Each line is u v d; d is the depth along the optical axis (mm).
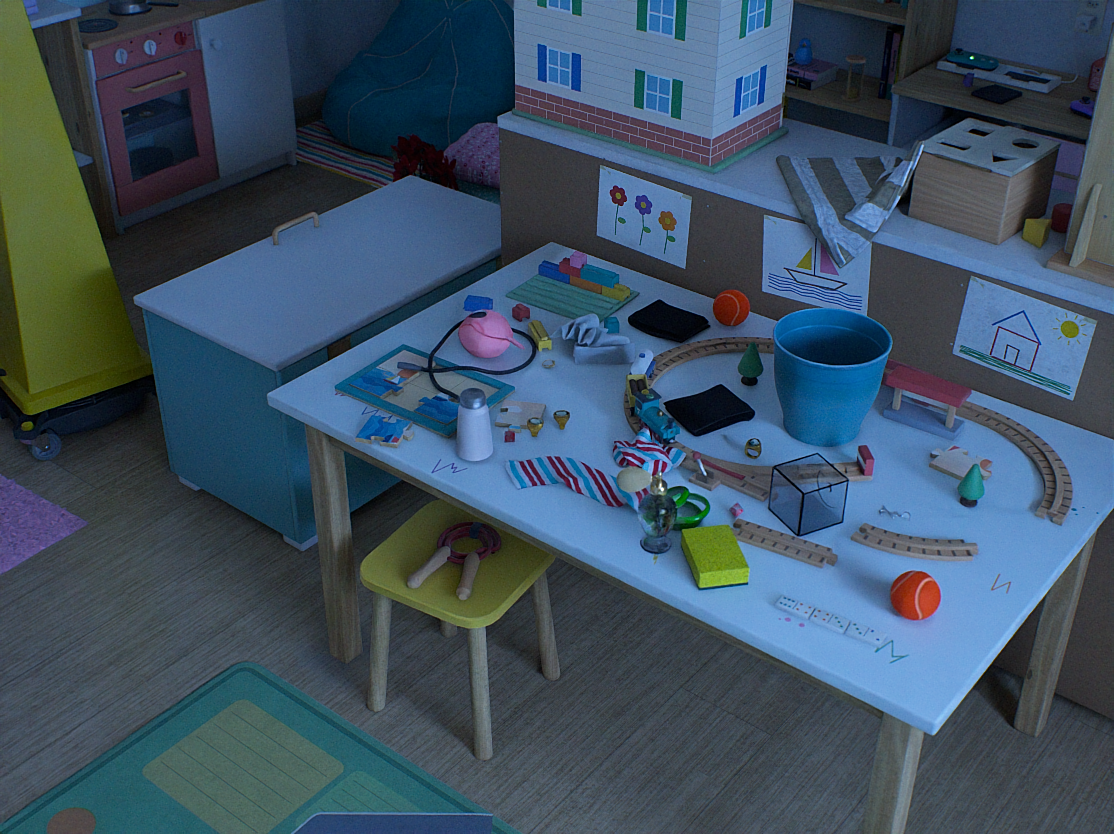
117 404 3236
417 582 2294
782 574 1921
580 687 2561
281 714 2493
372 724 2480
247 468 2867
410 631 2687
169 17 4046
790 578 1914
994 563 1943
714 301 2498
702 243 2584
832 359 2251
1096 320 2160
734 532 1985
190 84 4154
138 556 2877
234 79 4277
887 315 2396
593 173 2679
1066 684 2487
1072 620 2347
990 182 2252
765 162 2582
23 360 3085
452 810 2310
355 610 2570
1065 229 2326
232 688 2548
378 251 3029
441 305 2573
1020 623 1858
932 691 1730
